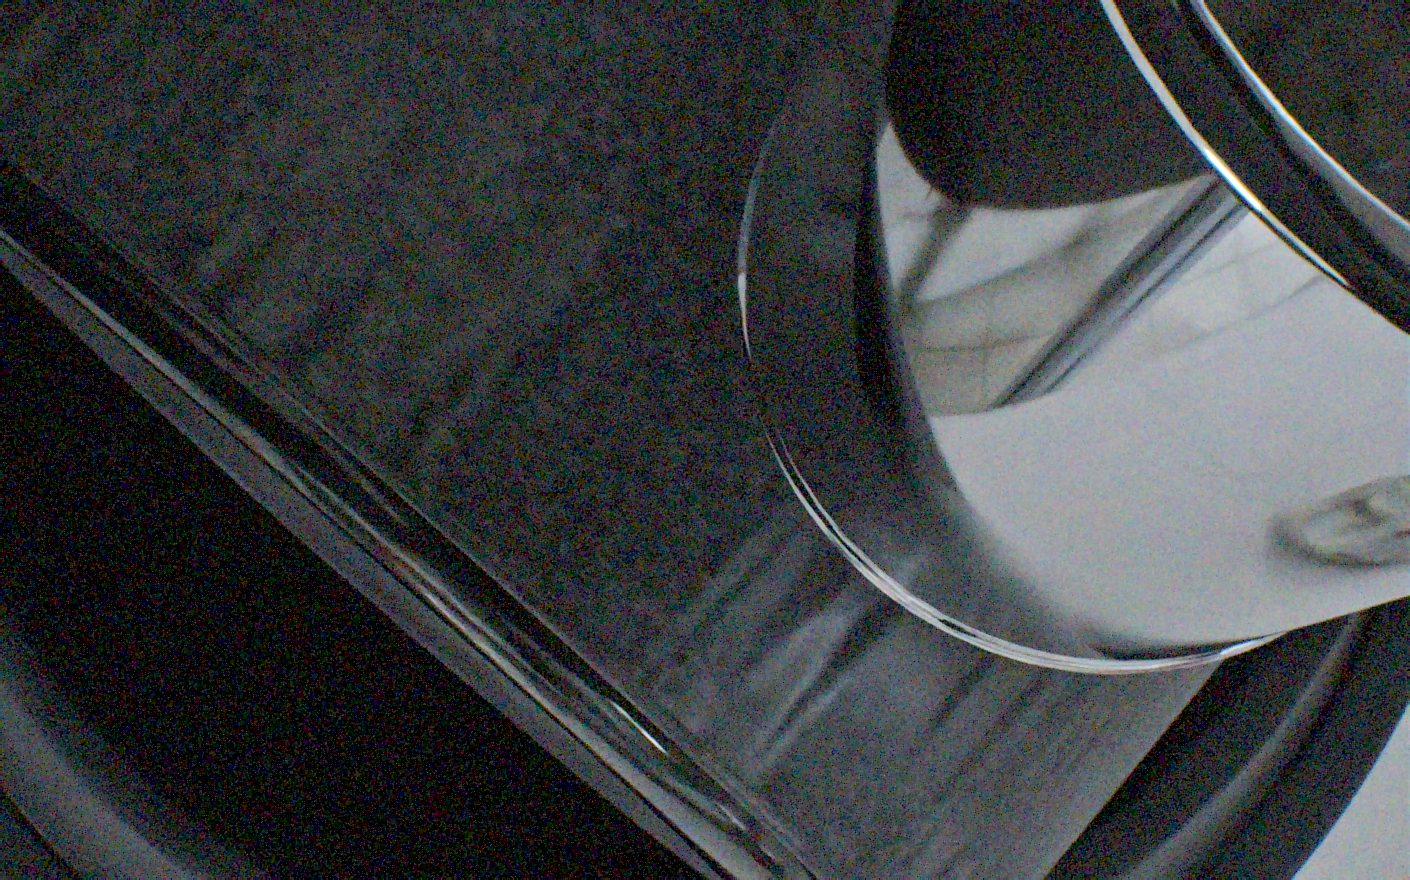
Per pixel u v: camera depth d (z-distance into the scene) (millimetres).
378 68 108
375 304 106
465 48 108
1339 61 91
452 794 152
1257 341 51
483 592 111
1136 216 51
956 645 113
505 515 106
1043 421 66
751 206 98
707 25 108
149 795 137
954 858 118
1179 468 62
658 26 108
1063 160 52
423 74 108
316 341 106
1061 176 53
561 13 108
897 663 112
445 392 106
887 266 70
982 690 114
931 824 116
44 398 152
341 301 106
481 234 107
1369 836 275
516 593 107
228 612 152
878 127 66
